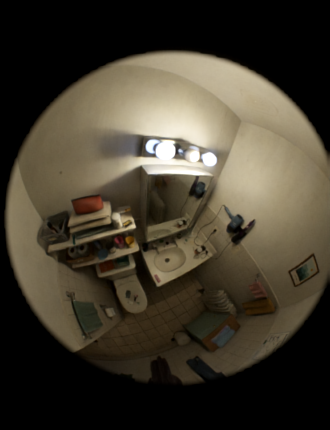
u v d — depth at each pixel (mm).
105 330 304
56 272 239
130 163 418
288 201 338
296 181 237
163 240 1158
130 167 434
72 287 332
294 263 275
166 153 330
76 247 462
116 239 656
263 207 545
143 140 337
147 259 964
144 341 600
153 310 1086
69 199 326
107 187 439
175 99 222
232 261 905
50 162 131
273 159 348
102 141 258
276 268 437
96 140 237
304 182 173
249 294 669
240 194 709
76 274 474
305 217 212
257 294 520
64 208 328
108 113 170
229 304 806
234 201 781
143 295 953
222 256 1032
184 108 278
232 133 493
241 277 796
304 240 216
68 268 398
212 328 550
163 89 157
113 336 501
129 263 894
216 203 974
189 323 911
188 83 135
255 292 541
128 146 345
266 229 545
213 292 1146
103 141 261
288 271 310
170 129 363
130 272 1022
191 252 1132
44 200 195
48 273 159
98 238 403
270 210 493
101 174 370
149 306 1124
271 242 506
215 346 296
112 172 399
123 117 221
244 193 672
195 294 1399
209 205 1067
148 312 1042
